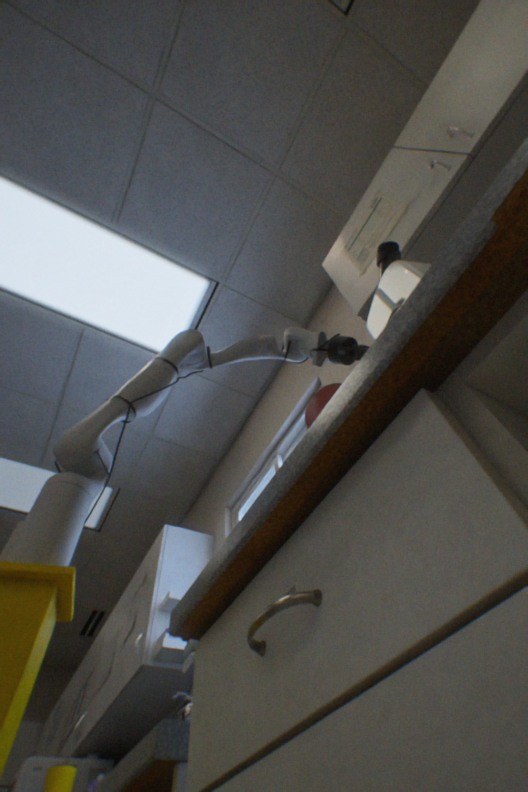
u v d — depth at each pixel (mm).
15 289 2078
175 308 2214
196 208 1920
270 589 422
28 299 2115
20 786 1863
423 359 319
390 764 229
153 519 3213
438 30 1618
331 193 1934
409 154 1171
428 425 301
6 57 1551
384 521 306
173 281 2126
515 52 873
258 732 350
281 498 402
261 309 2249
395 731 233
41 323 2185
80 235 1955
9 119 1662
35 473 2831
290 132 1776
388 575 282
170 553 2185
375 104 1743
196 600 502
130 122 1704
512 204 256
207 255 2052
